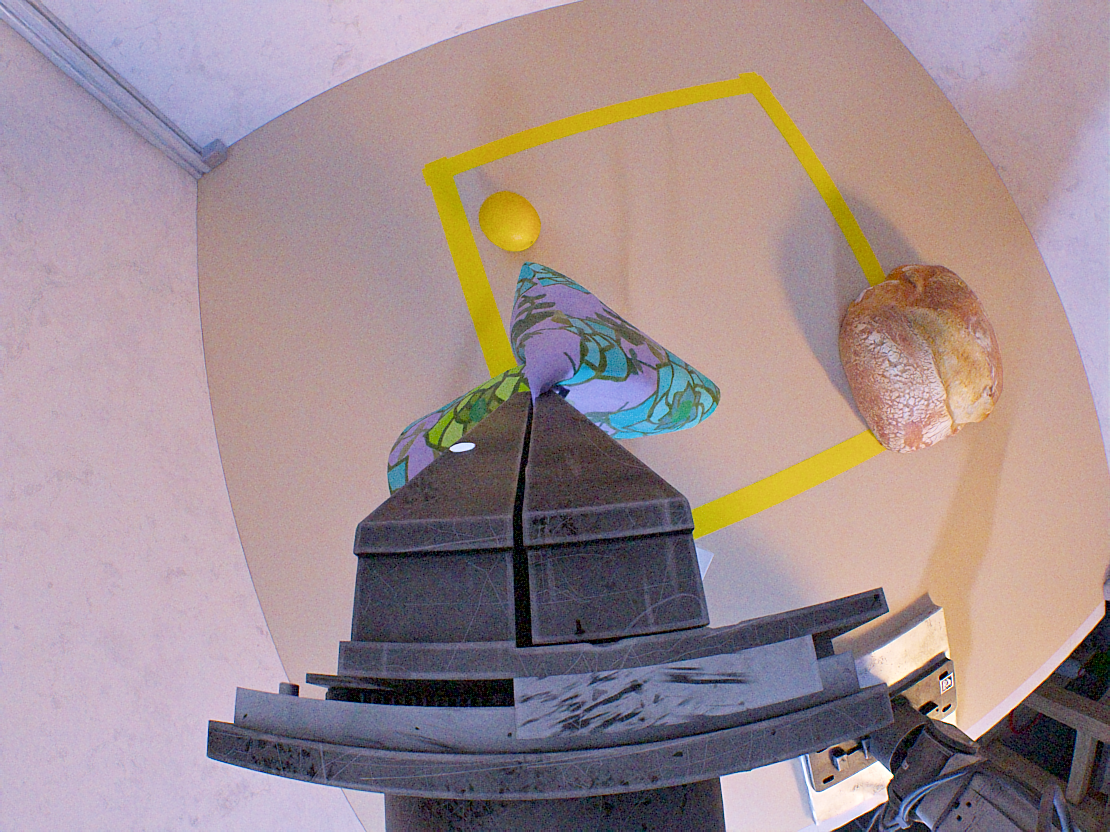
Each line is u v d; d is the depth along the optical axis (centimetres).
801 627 5.5
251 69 43.4
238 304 48.9
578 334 17.6
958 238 43.1
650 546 6.8
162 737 23.6
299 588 43.7
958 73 41.3
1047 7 20.7
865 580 39.4
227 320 48.7
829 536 40.4
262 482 45.6
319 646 42.7
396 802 5.6
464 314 46.1
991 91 37.5
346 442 45.3
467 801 5.0
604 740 5.4
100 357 31.6
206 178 52.8
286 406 46.5
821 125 46.4
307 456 45.5
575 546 6.9
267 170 51.5
